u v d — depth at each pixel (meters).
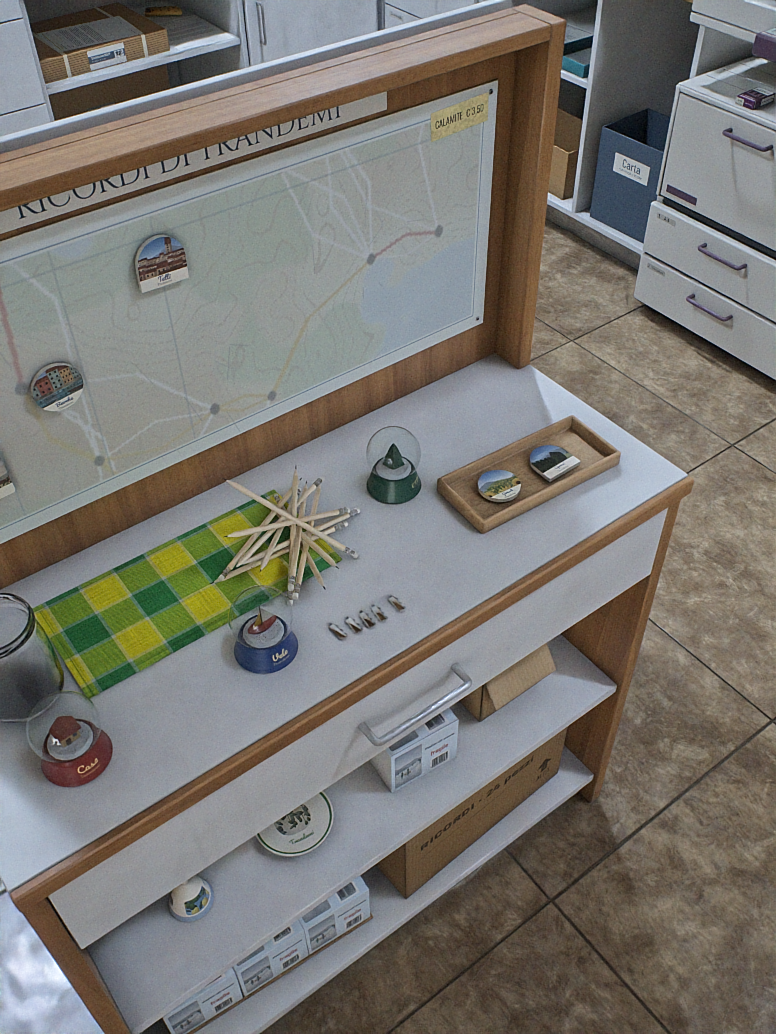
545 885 1.789
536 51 1.157
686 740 2.000
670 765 1.960
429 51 1.066
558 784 1.822
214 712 1.047
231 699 1.058
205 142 0.939
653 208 2.849
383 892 1.681
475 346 1.461
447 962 1.695
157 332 1.094
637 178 3.073
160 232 1.024
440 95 1.150
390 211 1.202
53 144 0.913
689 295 2.863
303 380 1.278
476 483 1.287
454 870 1.707
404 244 1.248
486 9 1.173
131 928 1.354
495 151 1.256
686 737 2.005
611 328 3.040
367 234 1.201
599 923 1.739
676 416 2.734
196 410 1.195
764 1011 1.631
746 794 1.913
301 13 3.466
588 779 1.831
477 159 1.241
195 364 1.153
